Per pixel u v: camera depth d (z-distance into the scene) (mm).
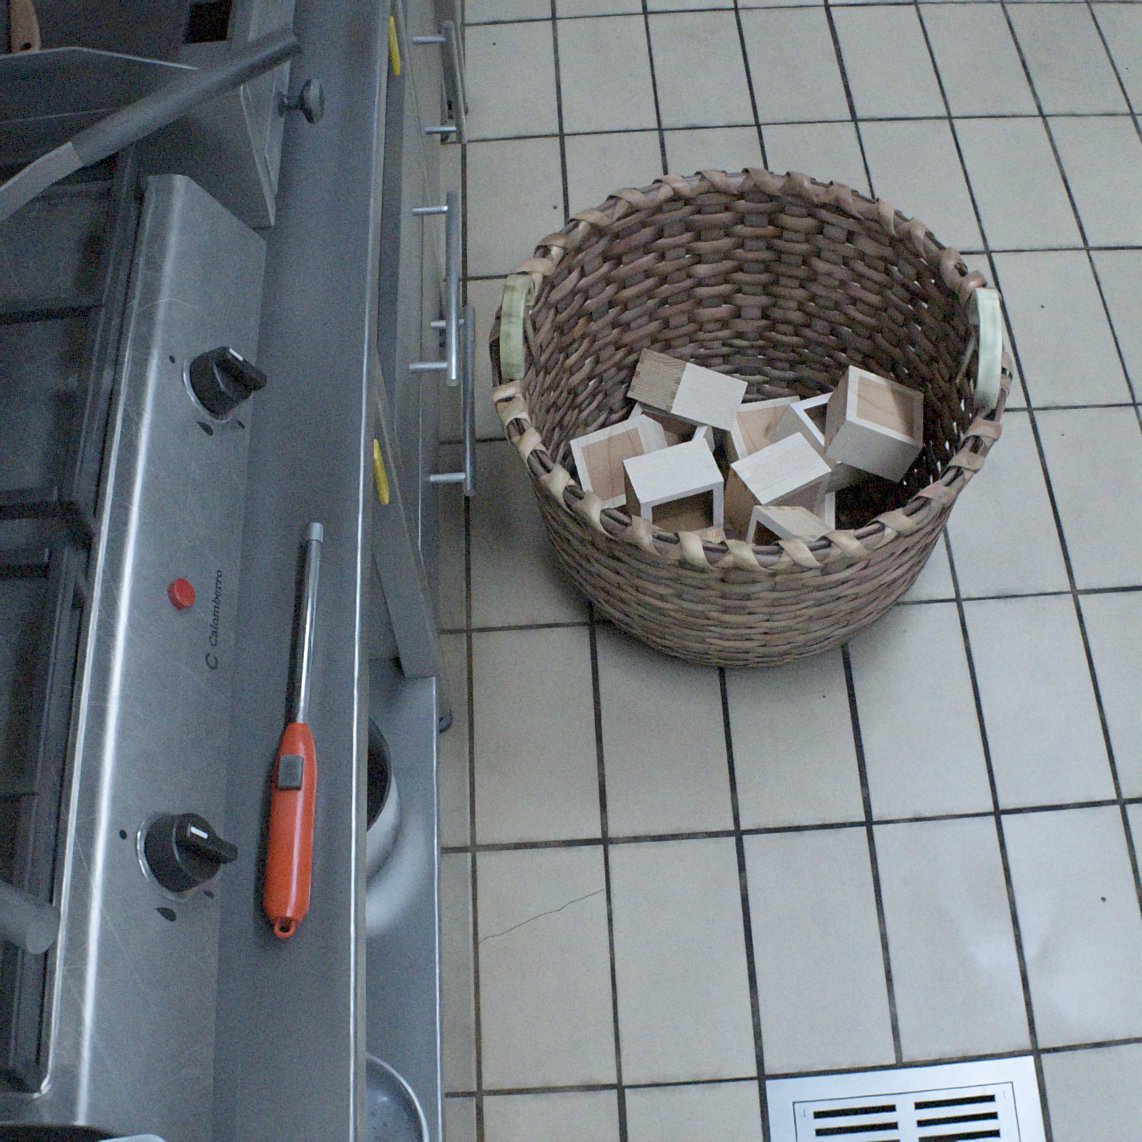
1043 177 2157
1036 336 2007
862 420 1723
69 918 804
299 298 1179
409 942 1503
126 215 1013
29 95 1059
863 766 1711
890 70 2283
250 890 937
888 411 1745
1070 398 1954
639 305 1838
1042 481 1890
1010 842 1653
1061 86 2256
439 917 1520
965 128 2213
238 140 1107
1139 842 1644
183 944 847
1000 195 2141
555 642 1807
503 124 2252
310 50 1330
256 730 993
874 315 1804
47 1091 755
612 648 1800
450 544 1882
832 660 1778
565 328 1777
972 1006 1562
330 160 1255
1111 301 2034
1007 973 1578
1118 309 2027
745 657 1677
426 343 1721
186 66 1051
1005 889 1626
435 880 1535
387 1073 1354
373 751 1591
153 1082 793
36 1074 743
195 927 860
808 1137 1503
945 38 2318
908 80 2270
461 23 2381
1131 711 1725
